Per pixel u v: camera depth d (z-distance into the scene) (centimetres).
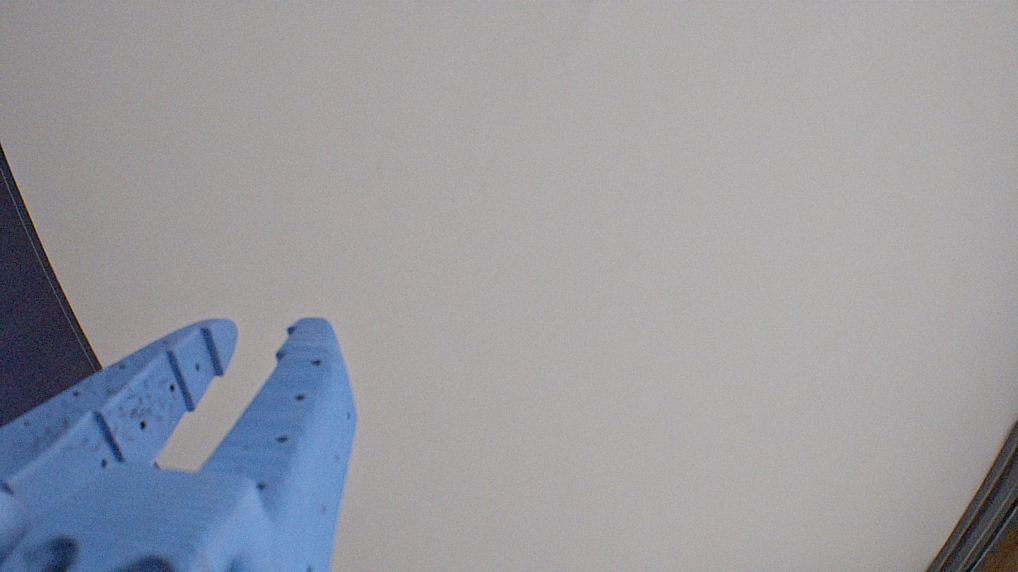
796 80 25.5
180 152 28.9
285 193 29.9
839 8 23.6
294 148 28.6
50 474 7.1
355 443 39.4
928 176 27.3
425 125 27.7
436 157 28.5
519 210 29.8
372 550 46.3
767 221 29.3
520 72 26.2
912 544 44.1
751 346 33.4
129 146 28.8
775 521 42.1
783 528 42.6
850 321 32.2
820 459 38.3
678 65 25.6
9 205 29.8
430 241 30.9
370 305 33.3
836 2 23.4
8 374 29.1
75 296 34.4
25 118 28.0
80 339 35.7
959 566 41.5
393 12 25.0
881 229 29.0
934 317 31.7
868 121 26.1
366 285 32.6
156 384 9.6
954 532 42.8
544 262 31.2
